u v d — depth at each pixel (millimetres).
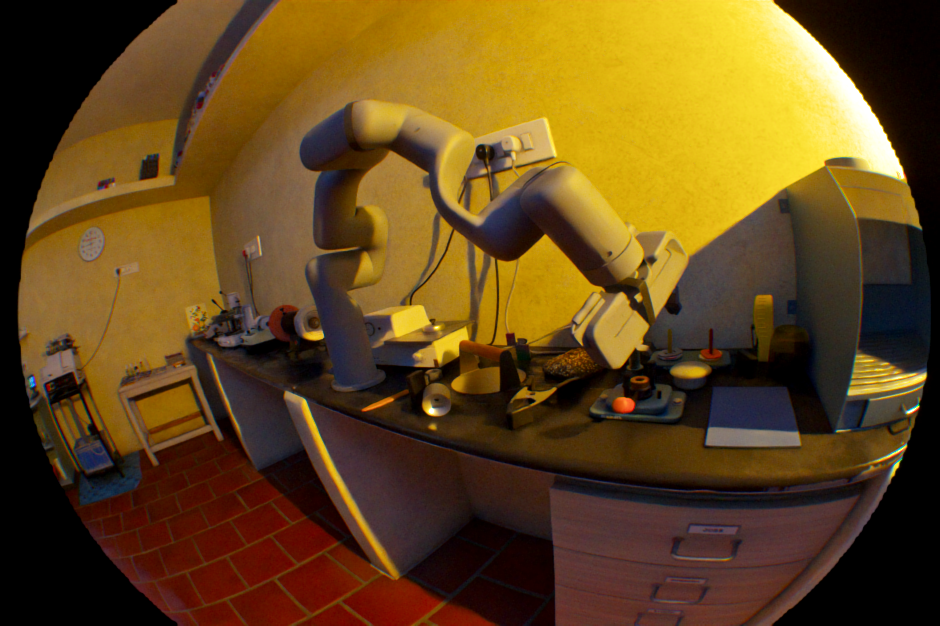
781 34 232
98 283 1500
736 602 256
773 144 407
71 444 988
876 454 128
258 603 618
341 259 691
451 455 1120
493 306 893
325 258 675
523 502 1024
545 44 597
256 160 1556
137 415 1693
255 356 1201
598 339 363
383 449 903
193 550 804
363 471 841
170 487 1272
